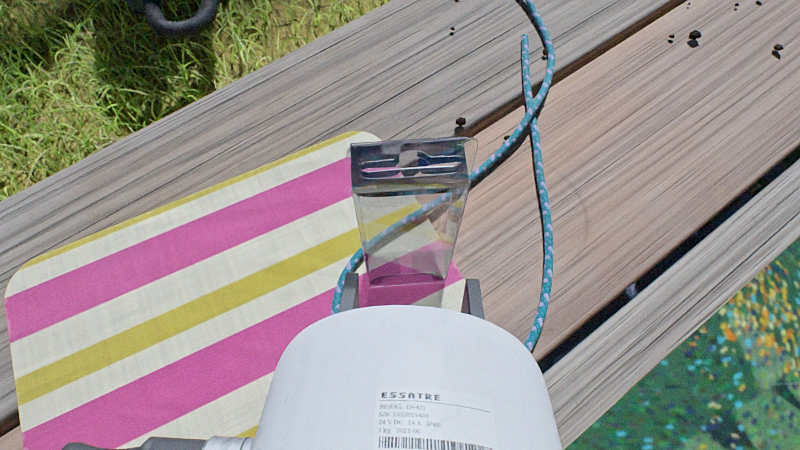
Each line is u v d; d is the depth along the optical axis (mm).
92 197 278
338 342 115
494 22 337
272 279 251
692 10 340
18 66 1088
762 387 226
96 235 264
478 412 99
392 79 315
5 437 222
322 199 272
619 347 236
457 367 107
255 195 273
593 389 228
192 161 288
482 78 314
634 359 234
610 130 294
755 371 229
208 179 283
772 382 227
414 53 325
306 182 277
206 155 290
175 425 220
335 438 94
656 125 296
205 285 250
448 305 243
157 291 249
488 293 249
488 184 279
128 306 245
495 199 274
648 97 305
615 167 282
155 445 112
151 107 1051
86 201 277
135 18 1192
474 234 264
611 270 254
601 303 246
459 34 332
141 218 268
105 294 248
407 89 311
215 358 233
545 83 304
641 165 283
